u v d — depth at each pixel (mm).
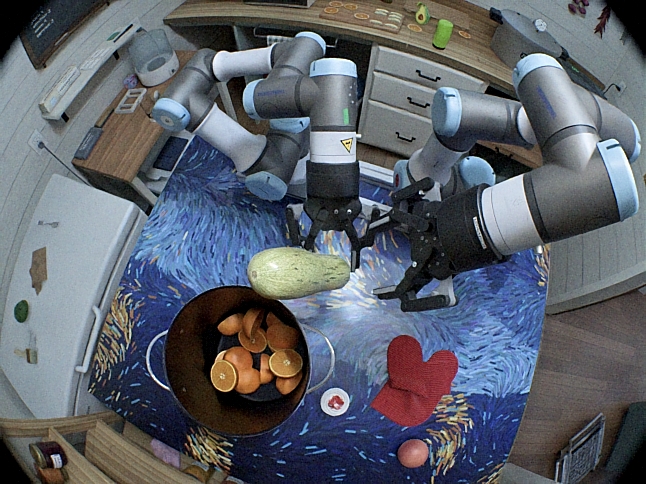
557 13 839
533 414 1392
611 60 819
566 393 1418
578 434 1183
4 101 457
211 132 507
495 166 1699
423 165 535
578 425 1325
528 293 761
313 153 392
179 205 825
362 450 634
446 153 462
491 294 760
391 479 606
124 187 1486
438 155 479
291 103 374
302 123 619
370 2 1161
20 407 593
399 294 322
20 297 715
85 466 413
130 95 1115
